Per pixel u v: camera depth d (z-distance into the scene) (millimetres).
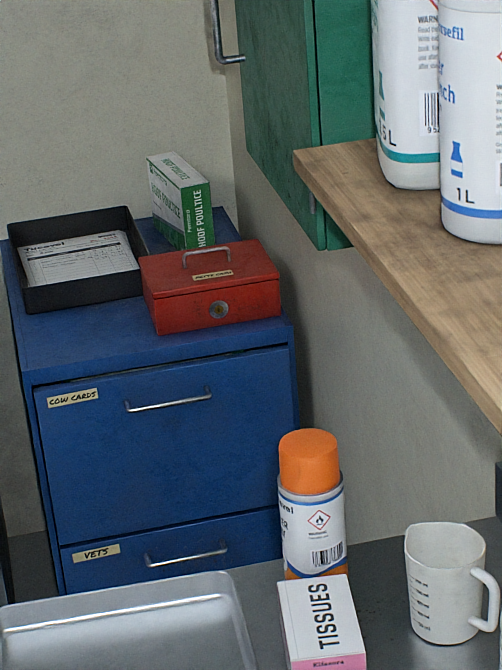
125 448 2399
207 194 2632
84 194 2839
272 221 2572
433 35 1098
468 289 988
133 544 2488
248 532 2533
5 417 3017
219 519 2507
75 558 2472
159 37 2734
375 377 2015
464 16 982
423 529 1366
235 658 1344
